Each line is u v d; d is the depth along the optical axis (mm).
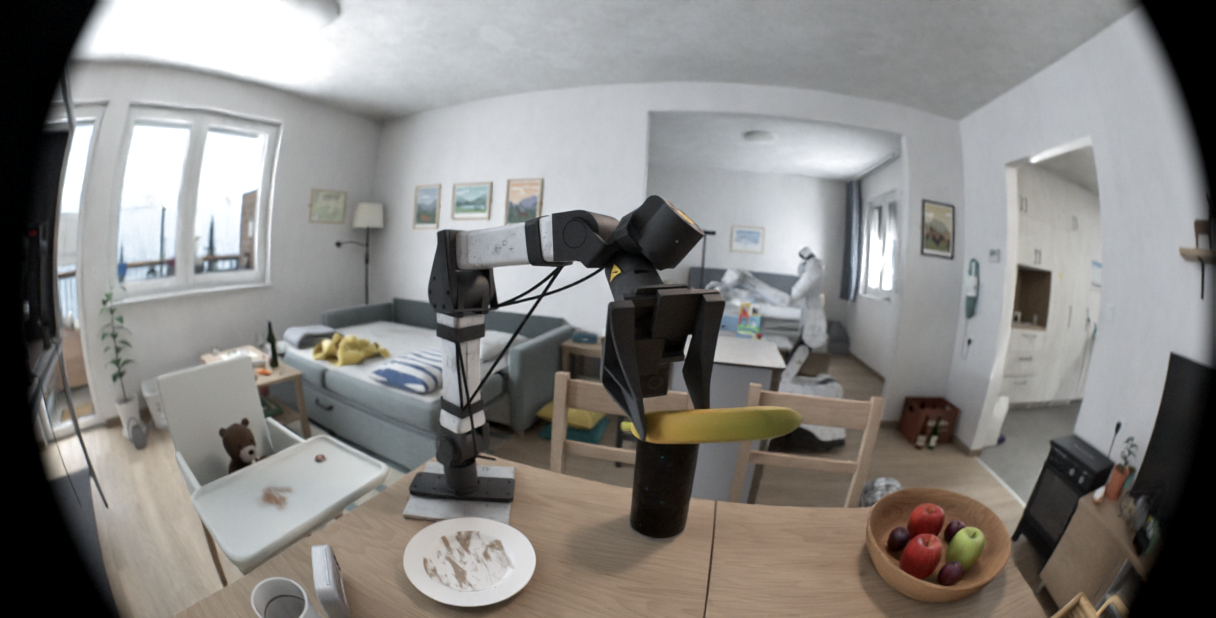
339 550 400
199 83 1276
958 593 259
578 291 3107
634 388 330
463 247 529
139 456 702
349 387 1808
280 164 2401
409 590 373
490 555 479
